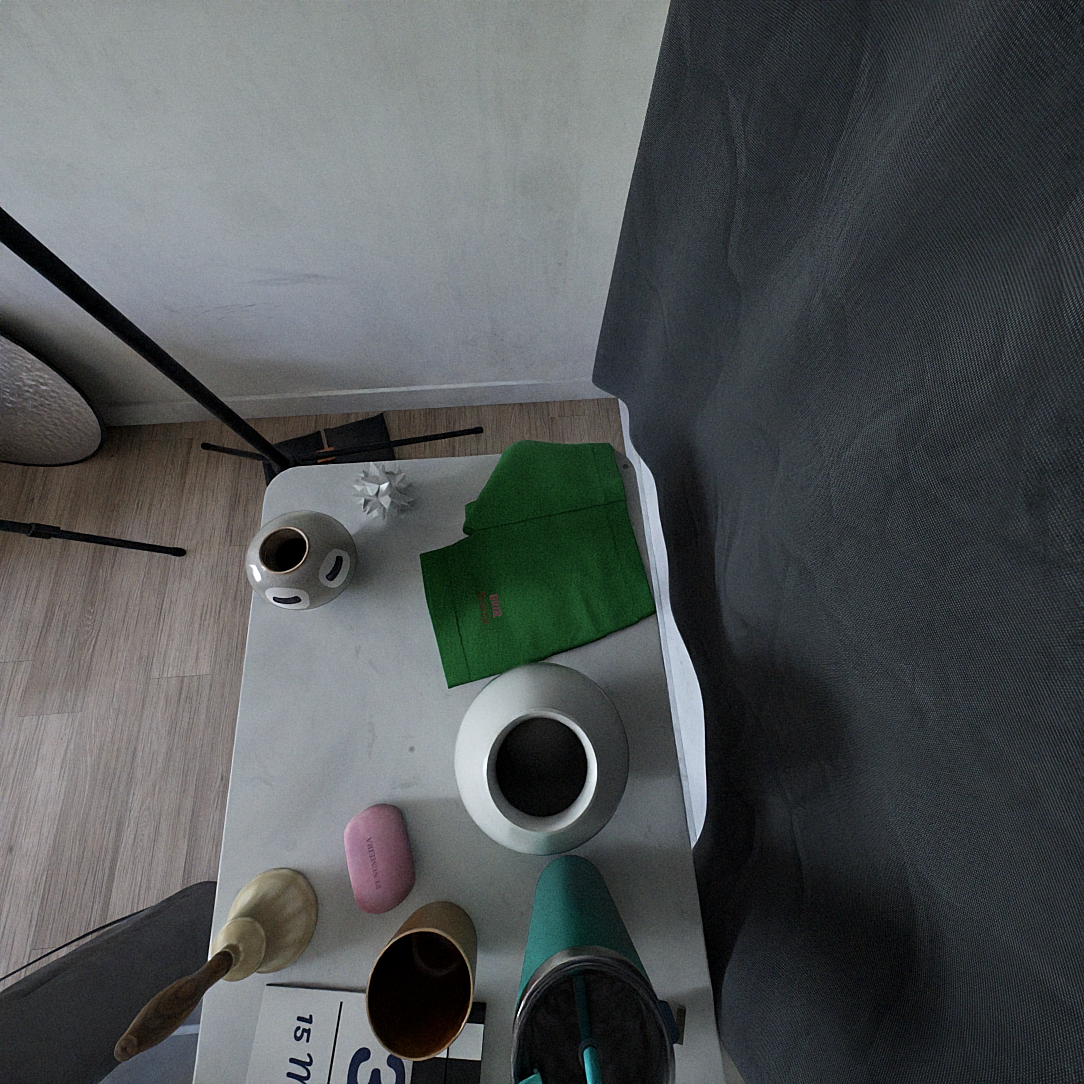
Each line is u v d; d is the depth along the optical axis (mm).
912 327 253
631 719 475
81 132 695
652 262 542
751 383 420
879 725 309
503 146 755
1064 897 207
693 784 988
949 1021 253
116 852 1053
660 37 639
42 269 526
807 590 352
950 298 231
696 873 551
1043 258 188
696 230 448
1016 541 199
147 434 1380
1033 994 220
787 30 306
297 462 1035
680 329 530
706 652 606
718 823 558
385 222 862
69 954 745
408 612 507
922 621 257
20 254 507
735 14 328
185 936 875
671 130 422
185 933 878
